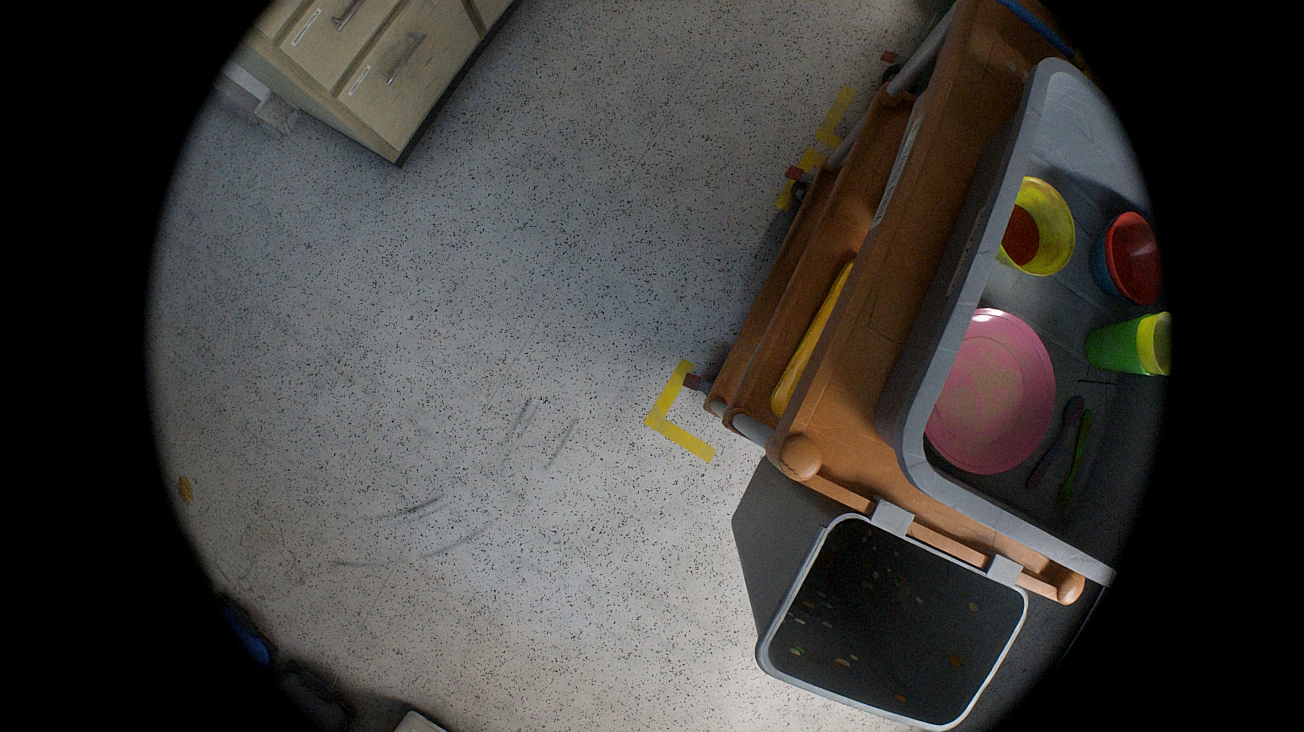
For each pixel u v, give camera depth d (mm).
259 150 1444
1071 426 498
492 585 1352
